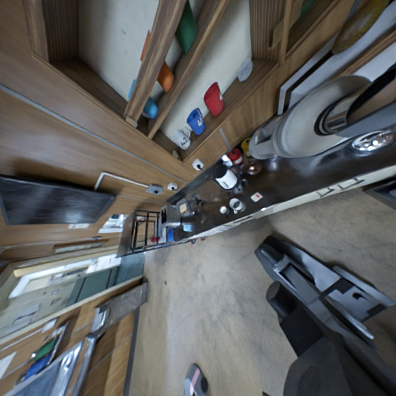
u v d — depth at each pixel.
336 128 0.170
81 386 1.610
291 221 1.154
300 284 0.757
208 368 1.322
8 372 1.518
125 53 0.367
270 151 0.293
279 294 0.414
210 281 1.560
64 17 0.274
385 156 0.433
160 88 0.444
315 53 0.505
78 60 0.349
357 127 0.150
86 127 0.507
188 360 1.489
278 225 1.215
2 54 0.352
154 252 2.779
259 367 1.064
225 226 1.145
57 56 0.281
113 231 1.845
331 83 0.180
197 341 1.470
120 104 0.400
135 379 1.995
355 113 0.153
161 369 1.717
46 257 1.946
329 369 0.230
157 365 1.780
